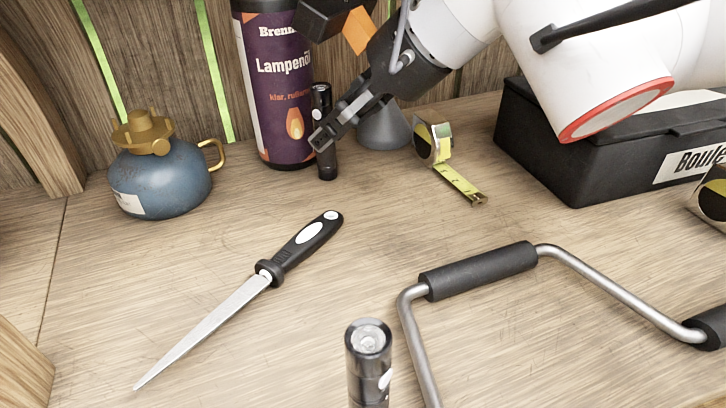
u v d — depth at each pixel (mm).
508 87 532
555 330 347
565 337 342
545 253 398
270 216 469
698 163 486
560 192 479
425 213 469
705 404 673
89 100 514
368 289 384
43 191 514
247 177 530
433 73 373
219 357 332
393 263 409
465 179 507
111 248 432
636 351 330
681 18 277
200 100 569
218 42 534
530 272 398
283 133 500
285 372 322
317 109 462
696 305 364
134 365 327
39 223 465
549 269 401
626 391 304
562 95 280
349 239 437
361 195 498
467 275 363
